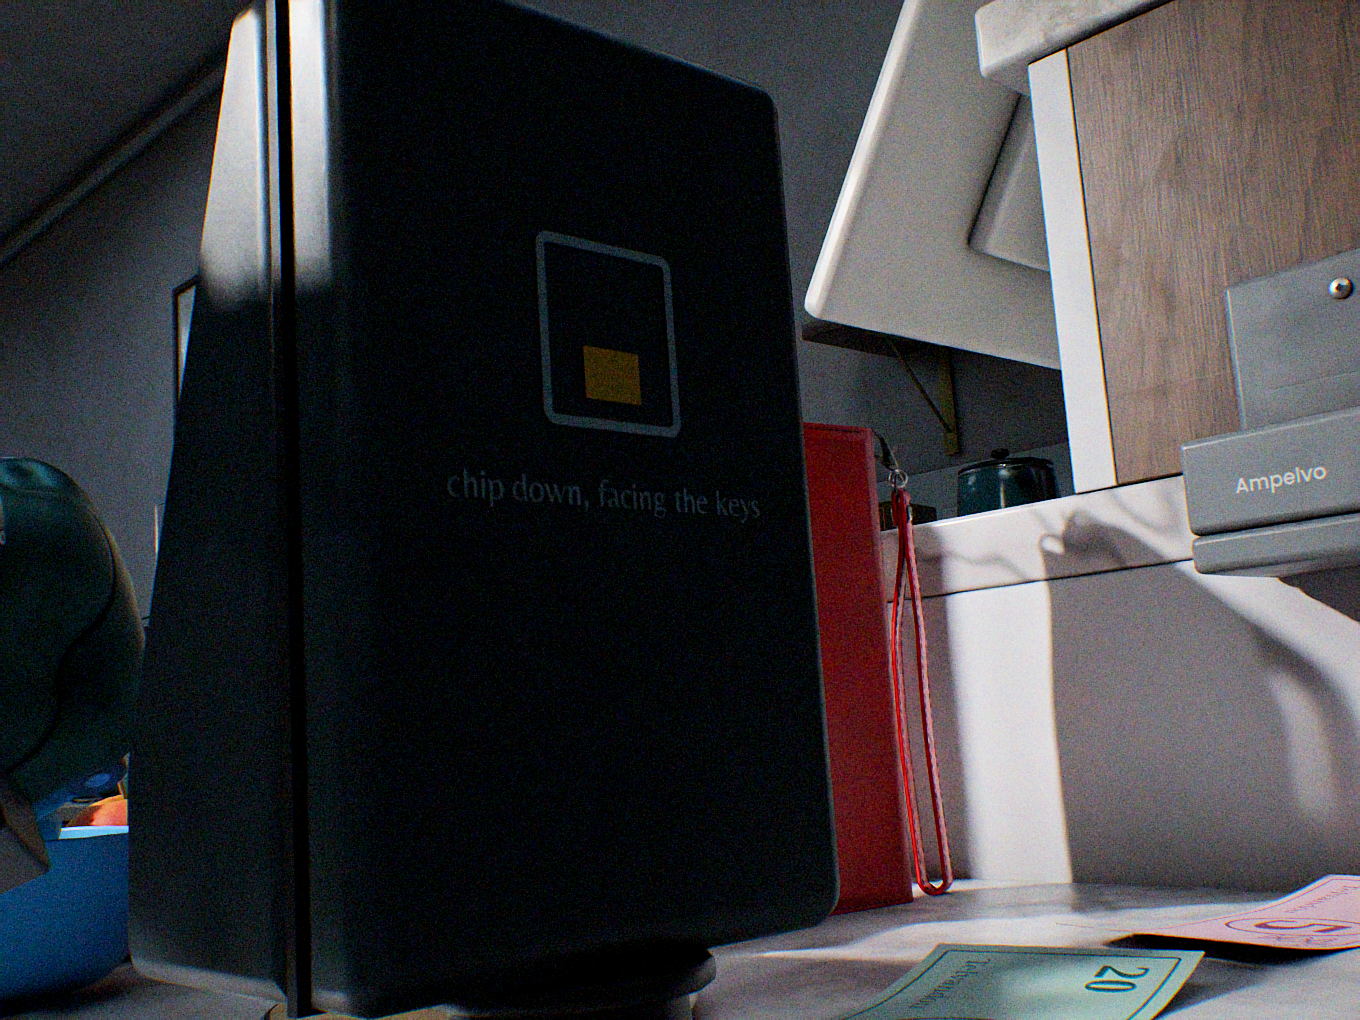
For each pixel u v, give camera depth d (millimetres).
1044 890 515
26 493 359
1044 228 760
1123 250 535
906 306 741
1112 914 446
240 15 199
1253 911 430
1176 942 387
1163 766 511
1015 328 804
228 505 191
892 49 683
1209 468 450
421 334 179
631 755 190
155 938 199
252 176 192
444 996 168
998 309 789
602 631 191
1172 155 523
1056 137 560
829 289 705
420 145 183
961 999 326
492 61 194
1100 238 543
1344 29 480
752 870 202
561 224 197
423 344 179
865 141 691
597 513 193
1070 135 555
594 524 193
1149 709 516
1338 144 479
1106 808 526
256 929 178
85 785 419
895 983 345
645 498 200
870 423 2175
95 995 423
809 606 218
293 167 184
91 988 437
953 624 581
